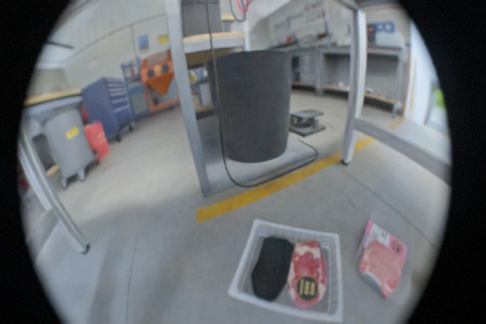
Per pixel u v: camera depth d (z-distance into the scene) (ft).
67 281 0.755
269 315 0.747
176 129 5.151
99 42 7.713
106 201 2.012
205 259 1.173
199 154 1.629
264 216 1.492
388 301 0.485
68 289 0.689
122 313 0.711
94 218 1.659
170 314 0.780
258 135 2.076
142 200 1.953
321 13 6.638
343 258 0.924
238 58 1.580
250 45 13.271
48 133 1.848
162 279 1.015
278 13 10.561
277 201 1.636
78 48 6.770
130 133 6.861
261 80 1.694
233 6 10.868
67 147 2.361
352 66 1.346
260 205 1.629
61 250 1.063
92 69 8.437
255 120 1.965
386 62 4.181
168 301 0.862
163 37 10.202
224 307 0.832
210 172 2.273
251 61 1.577
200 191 1.982
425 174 1.226
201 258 1.183
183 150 3.300
